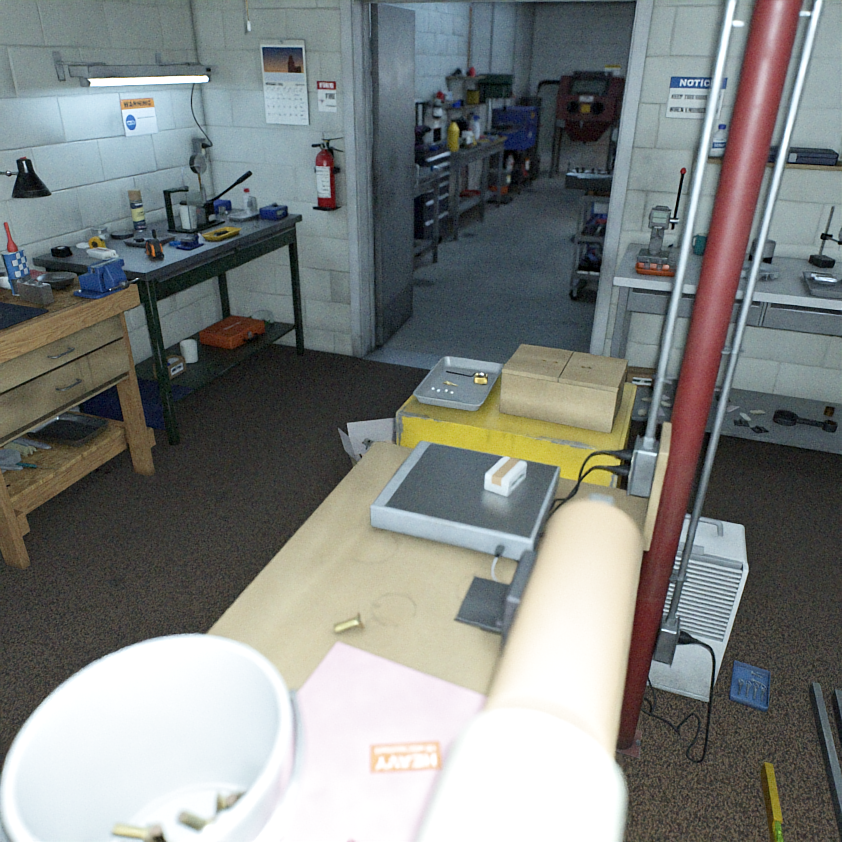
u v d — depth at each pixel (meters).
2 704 2.106
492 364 2.130
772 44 1.166
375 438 3.436
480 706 1.055
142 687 0.844
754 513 3.052
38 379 2.545
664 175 3.485
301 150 4.094
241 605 1.246
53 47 3.171
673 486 1.579
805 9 3.012
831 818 1.824
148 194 3.887
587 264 5.648
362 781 0.943
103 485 3.178
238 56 3.979
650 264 3.213
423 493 1.461
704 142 1.153
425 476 1.521
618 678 0.632
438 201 6.448
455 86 8.079
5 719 2.059
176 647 0.840
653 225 3.290
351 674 1.106
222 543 2.813
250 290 4.650
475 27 8.650
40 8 3.074
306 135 4.043
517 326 5.145
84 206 3.485
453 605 1.254
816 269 3.255
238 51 3.968
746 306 1.386
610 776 0.518
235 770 0.911
